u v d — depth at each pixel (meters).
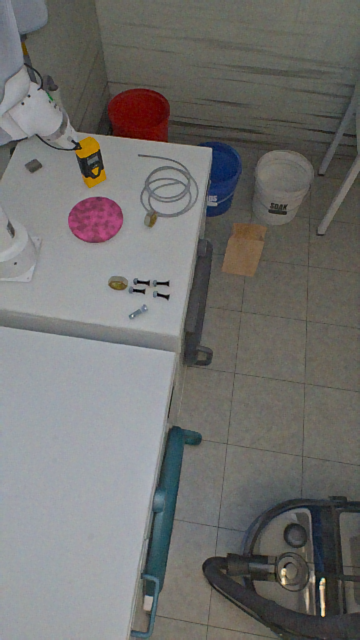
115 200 1.112
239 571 1.182
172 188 1.131
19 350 0.923
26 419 0.857
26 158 1.178
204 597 1.436
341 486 1.594
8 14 0.550
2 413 0.862
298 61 1.915
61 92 1.623
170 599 1.433
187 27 1.859
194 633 1.392
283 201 1.965
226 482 1.598
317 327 1.887
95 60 1.940
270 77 2.002
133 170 1.160
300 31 1.801
